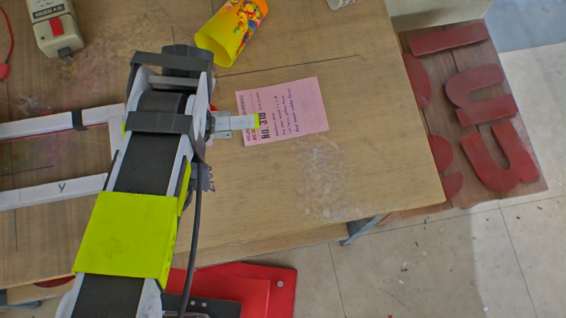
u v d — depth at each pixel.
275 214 0.758
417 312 1.460
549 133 1.648
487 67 1.259
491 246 1.525
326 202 0.765
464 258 1.512
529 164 1.178
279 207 0.761
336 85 0.829
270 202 0.763
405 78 0.835
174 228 0.400
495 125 1.209
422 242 1.526
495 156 1.196
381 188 0.773
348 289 1.477
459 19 1.445
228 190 0.768
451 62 1.276
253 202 0.763
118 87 0.821
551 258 1.516
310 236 1.332
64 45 0.816
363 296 1.472
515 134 1.202
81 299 0.353
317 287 1.478
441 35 1.287
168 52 0.523
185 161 0.429
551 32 1.773
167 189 0.412
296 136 0.795
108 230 0.383
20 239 0.739
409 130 0.805
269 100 0.817
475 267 1.504
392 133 0.803
